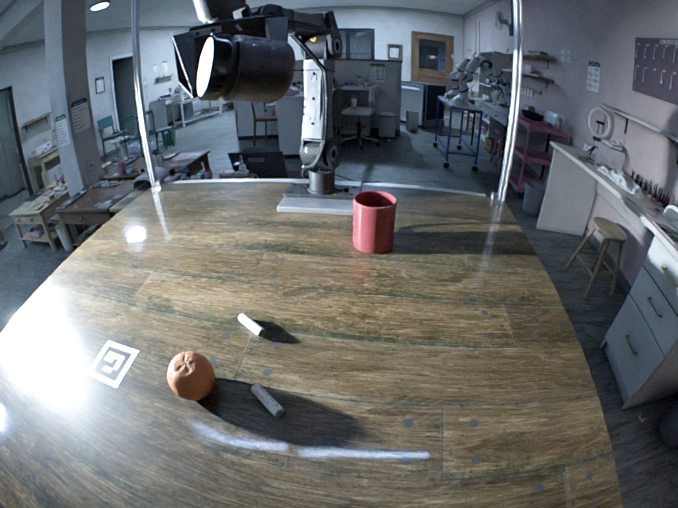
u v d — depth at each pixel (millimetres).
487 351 425
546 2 2088
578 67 1944
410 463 300
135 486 250
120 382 373
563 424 304
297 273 584
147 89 5695
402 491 273
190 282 565
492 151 3756
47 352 391
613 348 1147
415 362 419
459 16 5789
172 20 5019
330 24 548
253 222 745
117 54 4357
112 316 483
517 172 3537
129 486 248
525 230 2328
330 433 337
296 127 3504
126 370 392
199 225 743
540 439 295
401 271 585
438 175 3258
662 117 1022
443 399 367
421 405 363
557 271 1875
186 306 512
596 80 1712
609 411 969
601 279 1777
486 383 380
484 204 824
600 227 1486
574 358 389
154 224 761
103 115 4598
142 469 272
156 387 375
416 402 367
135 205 876
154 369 400
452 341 446
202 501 254
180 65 297
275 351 440
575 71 2020
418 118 5160
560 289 1721
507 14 3293
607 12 1195
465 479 274
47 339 416
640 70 1091
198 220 765
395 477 288
